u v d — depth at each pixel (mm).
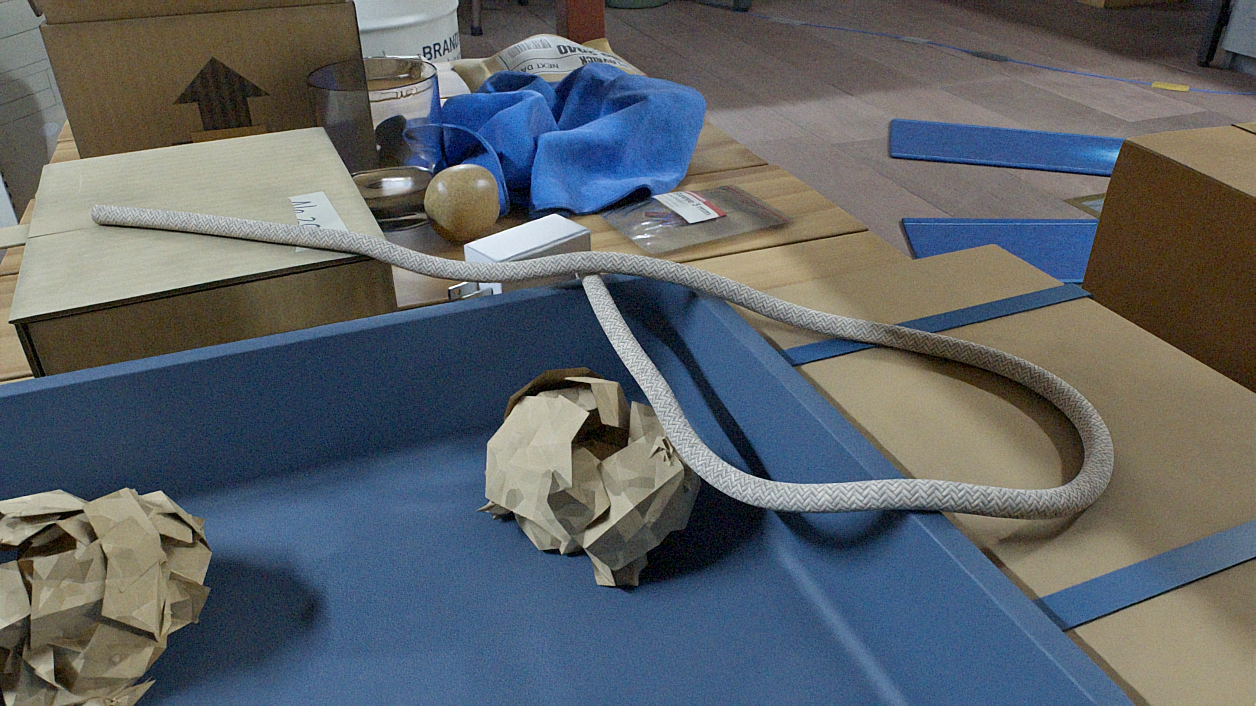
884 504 285
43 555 303
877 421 354
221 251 434
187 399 373
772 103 1851
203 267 421
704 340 407
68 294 401
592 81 764
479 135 636
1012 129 1683
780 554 359
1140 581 281
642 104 680
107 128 617
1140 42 2244
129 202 487
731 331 384
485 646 324
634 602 341
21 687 288
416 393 407
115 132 620
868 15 2521
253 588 348
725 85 1961
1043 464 331
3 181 1309
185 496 387
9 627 280
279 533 374
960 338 406
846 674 312
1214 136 536
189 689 310
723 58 2150
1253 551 292
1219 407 360
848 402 365
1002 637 256
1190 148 519
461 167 596
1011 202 1412
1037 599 276
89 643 291
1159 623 269
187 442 379
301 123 654
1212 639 263
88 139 617
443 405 414
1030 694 248
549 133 654
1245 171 488
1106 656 259
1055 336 406
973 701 270
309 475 402
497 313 406
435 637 328
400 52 1409
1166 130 1690
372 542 369
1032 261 1230
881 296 439
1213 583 282
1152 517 307
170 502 332
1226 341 486
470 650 323
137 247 440
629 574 346
